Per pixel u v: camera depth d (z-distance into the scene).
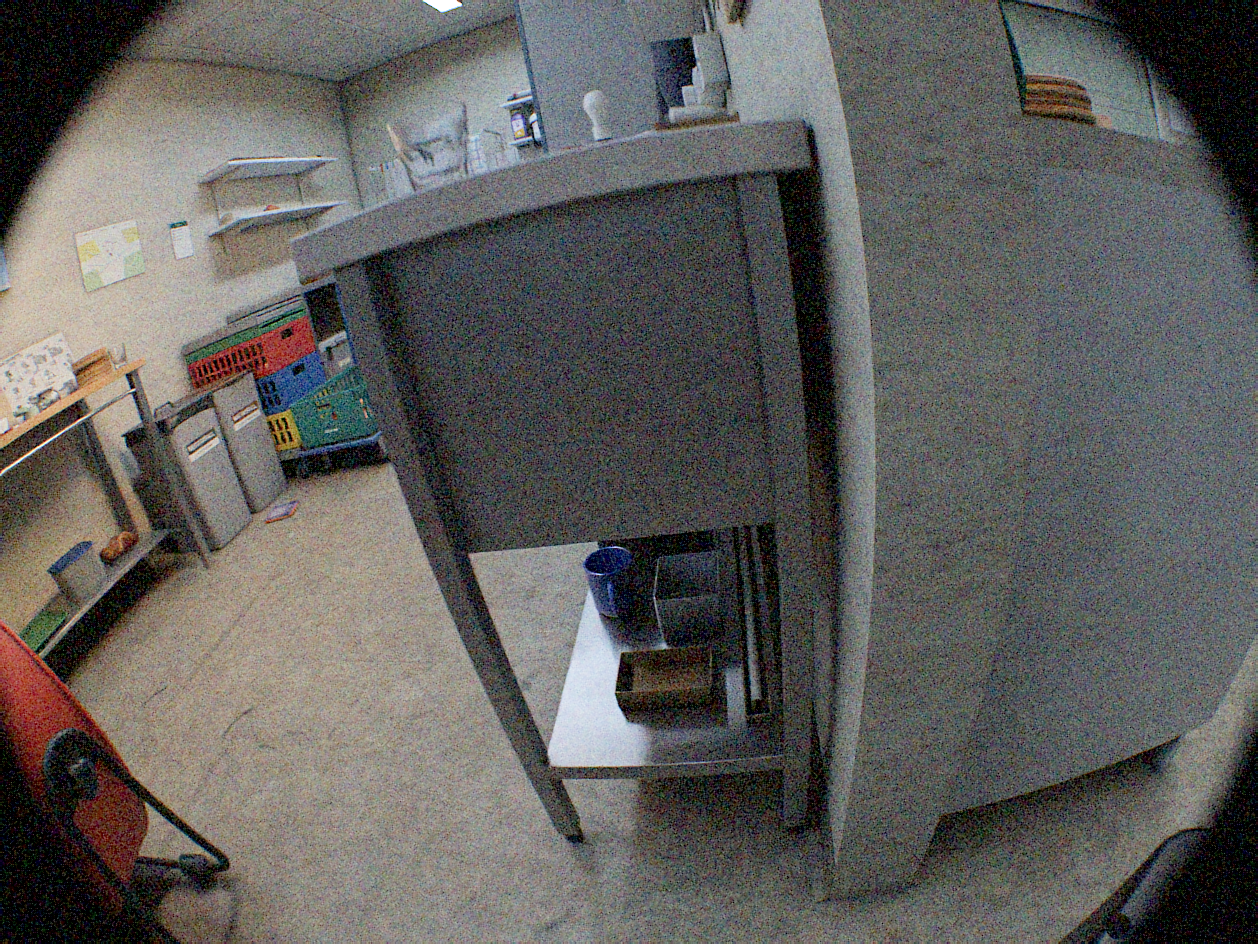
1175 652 0.491
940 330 0.319
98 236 1.735
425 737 1.091
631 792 0.914
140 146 1.883
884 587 0.406
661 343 0.502
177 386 2.372
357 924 0.698
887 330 0.324
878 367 0.335
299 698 1.234
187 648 1.477
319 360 2.780
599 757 0.737
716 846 0.790
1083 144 0.288
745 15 0.478
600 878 0.769
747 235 0.421
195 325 2.492
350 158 3.970
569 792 0.933
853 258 0.340
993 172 0.269
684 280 0.475
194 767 1.021
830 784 0.693
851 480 0.462
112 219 1.809
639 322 0.495
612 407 0.533
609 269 0.476
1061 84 0.608
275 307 2.420
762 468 0.546
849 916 0.628
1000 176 0.269
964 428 0.345
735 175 0.387
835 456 0.524
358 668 1.317
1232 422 0.357
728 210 0.444
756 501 0.562
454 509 0.599
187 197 2.316
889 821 0.552
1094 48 1.903
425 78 3.668
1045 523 0.434
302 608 1.601
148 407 1.690
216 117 2.415
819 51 0.279
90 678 1.360
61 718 0.492
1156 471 0.396
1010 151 0.260
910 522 0.380
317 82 3.383
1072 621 0.479
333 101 3.636
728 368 0.506
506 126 3.848
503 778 0.978
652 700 0.796
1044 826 0.637
